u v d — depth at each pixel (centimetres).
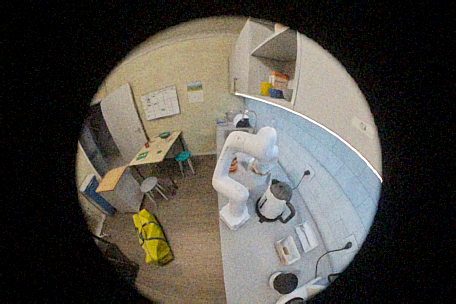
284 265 33.7
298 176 66.9
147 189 122.6
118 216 120.2
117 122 137.1
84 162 72.6
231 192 37.4
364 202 18.1
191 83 146.3
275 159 50.3
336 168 35.2
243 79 71.7
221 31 76.9
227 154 39.3
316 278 21.9
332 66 8.0
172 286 63.9
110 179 95.4
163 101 157.3
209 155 258.8
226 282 30.1
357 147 9.6
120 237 93.4
